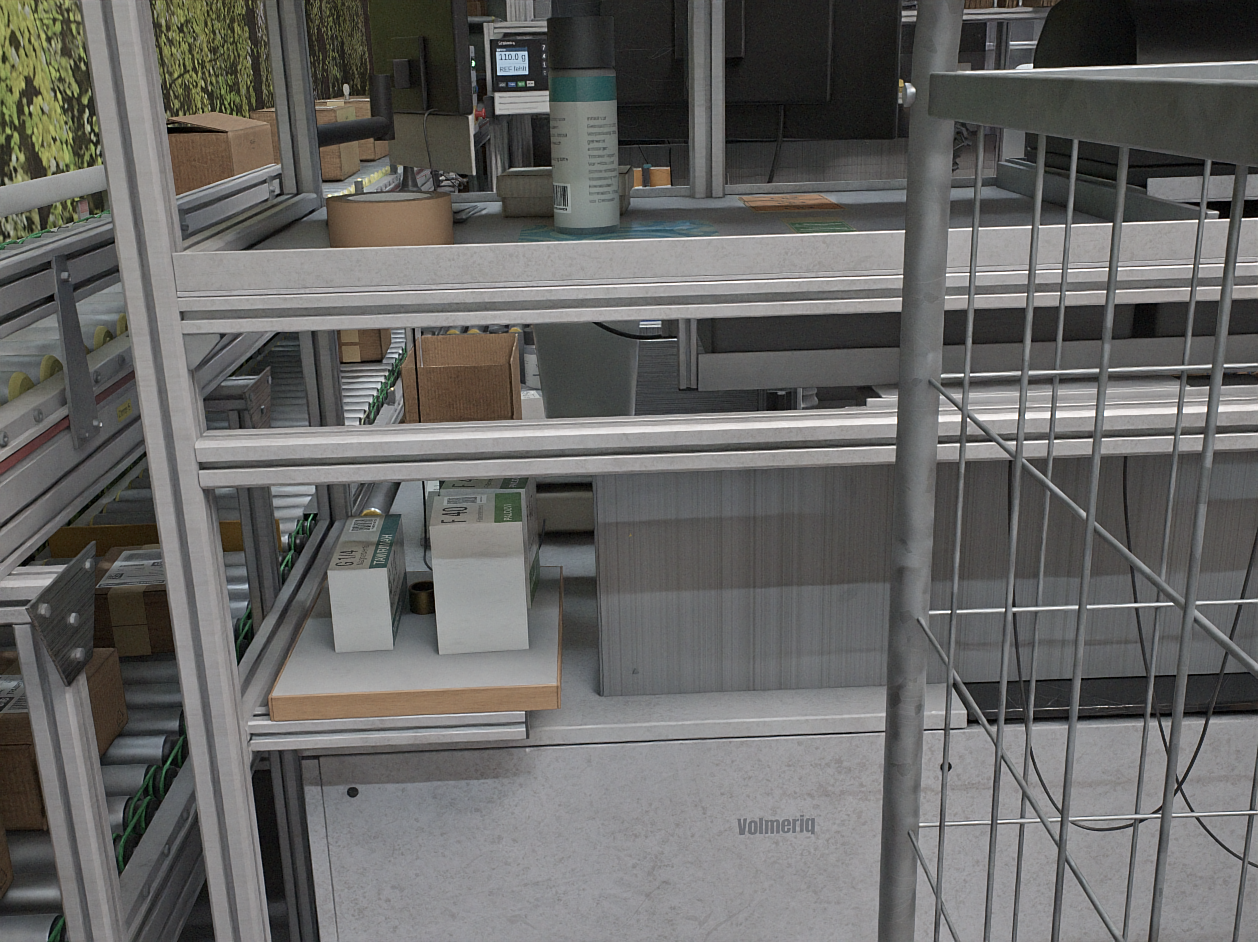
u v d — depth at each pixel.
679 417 1.057
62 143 2.738
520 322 1.007
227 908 1.152
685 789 1.283
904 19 5.092
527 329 4.075
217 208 1.756
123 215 0.967
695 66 1.505
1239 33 1.233
